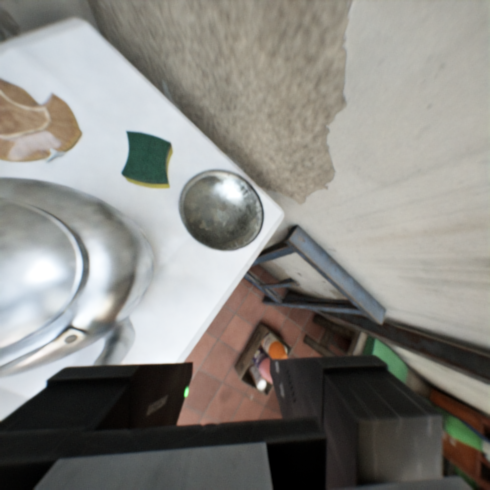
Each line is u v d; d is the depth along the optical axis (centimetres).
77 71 25.6
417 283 36.3
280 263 84.5
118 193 25.8
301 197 36.1
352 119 19.9
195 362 94.2
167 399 7.4
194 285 28.4
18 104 21.1
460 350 43.2
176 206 28.8
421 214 24.1
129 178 24.9
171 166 29.3
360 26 14.4
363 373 5.2
